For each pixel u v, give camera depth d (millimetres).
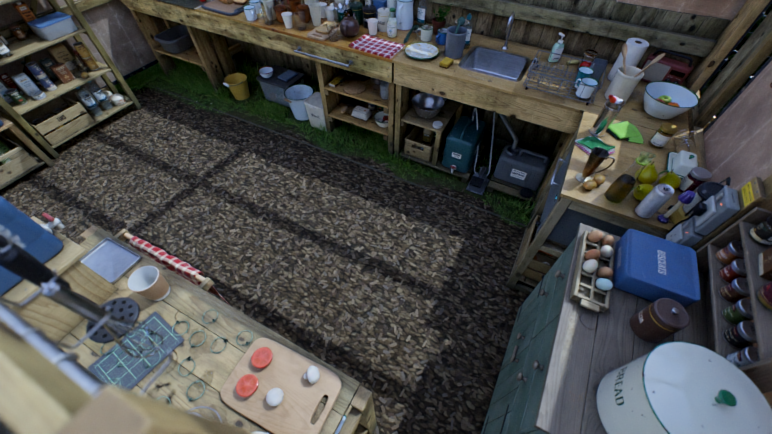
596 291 1145
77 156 2951
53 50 2818
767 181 1027
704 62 1920
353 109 2856
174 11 2872
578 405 959
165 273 1287
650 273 1128
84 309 474
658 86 1864
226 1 2713
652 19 1948
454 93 2170
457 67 2152
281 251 2346
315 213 2560
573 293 1144
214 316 1181
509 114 2092
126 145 3048
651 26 1970
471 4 2307
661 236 1397
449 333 1993
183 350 1108
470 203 2628
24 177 2790
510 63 2296
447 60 2145
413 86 2279
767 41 1479
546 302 1437
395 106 2530
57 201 2623
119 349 1105
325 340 1964
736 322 948
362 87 2708
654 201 1311
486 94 2071
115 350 1103
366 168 2870
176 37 3562
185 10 2799
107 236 1393
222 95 3466
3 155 2574
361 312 2072
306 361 1073
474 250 2357
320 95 3096
